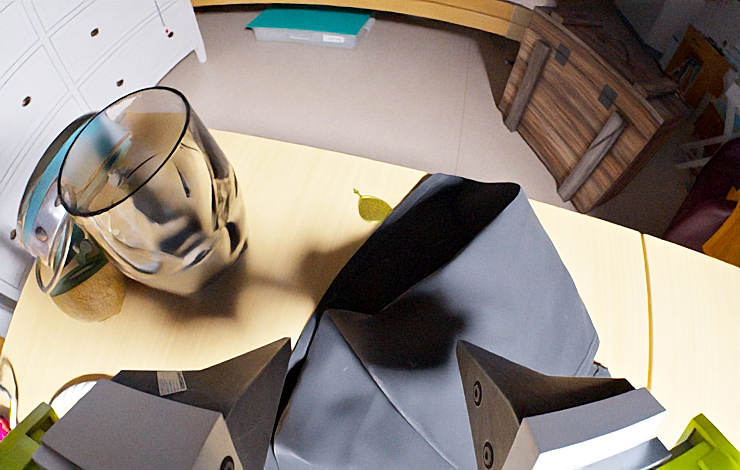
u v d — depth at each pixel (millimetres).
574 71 876
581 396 61
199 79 1472
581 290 189
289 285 190
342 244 205
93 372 149
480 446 77
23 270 721
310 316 181
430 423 124
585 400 59
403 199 223
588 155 930
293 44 1615
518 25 1154
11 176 631
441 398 126
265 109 1334
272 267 196
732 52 1023
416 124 1295
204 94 1403
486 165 1196
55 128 785
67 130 126
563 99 973
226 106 1350
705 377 143
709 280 187
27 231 115
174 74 1514
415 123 1298
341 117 1307
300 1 1327
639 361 160
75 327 163
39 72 635
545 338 154
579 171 994
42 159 113
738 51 979
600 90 807
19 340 147
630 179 990
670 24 1633
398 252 201
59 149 120
